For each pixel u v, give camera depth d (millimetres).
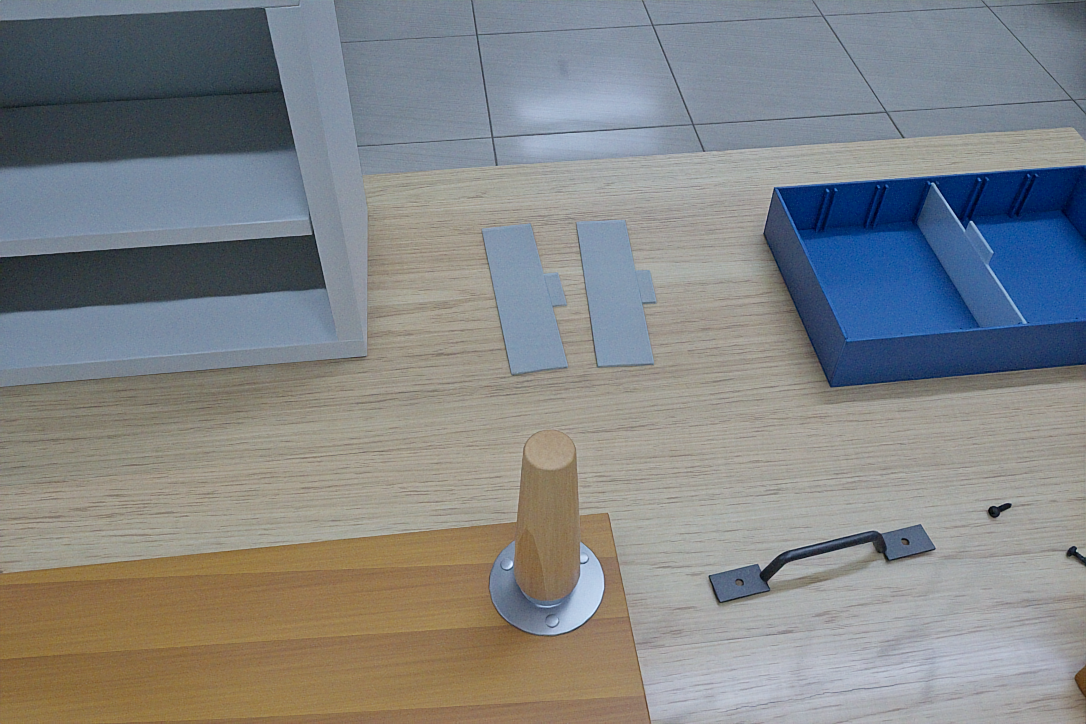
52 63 585
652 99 2193
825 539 511
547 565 431
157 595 466
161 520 517
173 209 528
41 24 566
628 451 551
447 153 2043
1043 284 647
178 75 601
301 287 620
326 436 557
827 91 2220
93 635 452
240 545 507
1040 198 690
